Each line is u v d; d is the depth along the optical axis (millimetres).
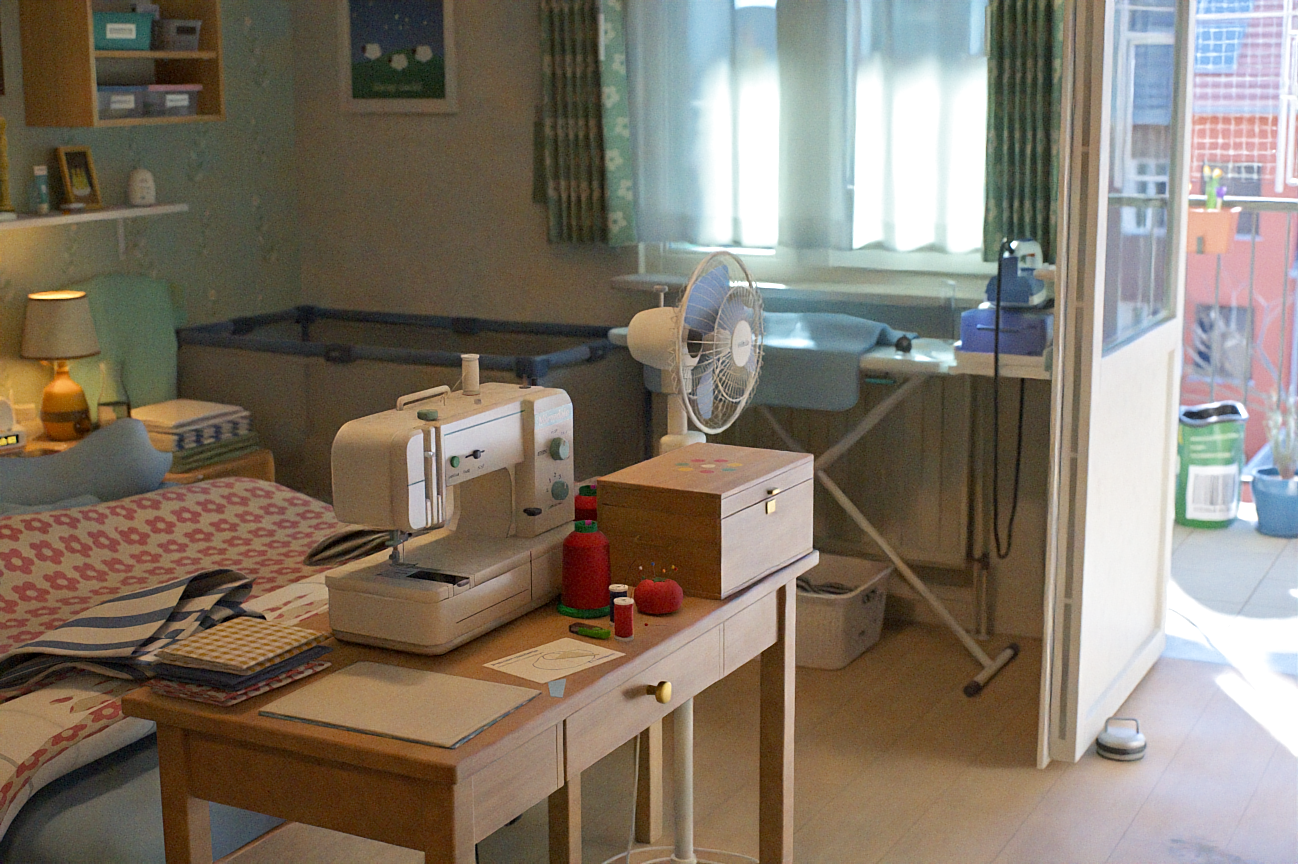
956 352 4176
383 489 2227
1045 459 4656
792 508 2678
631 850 3455
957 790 3733
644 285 4969
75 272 4833
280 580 3184
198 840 2168
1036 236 4417
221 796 2130
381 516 2235
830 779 3798
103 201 4902
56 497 3624
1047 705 3800
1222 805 3637
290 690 2142
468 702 2086
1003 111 4386
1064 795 3700
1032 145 4382
